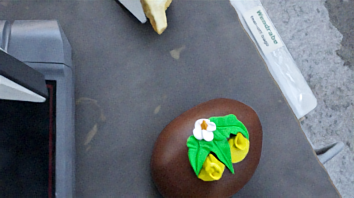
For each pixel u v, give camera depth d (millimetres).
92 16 336
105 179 305
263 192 318
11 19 326
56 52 285
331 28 1263
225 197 289
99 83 323
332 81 1219
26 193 261
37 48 284
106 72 326
